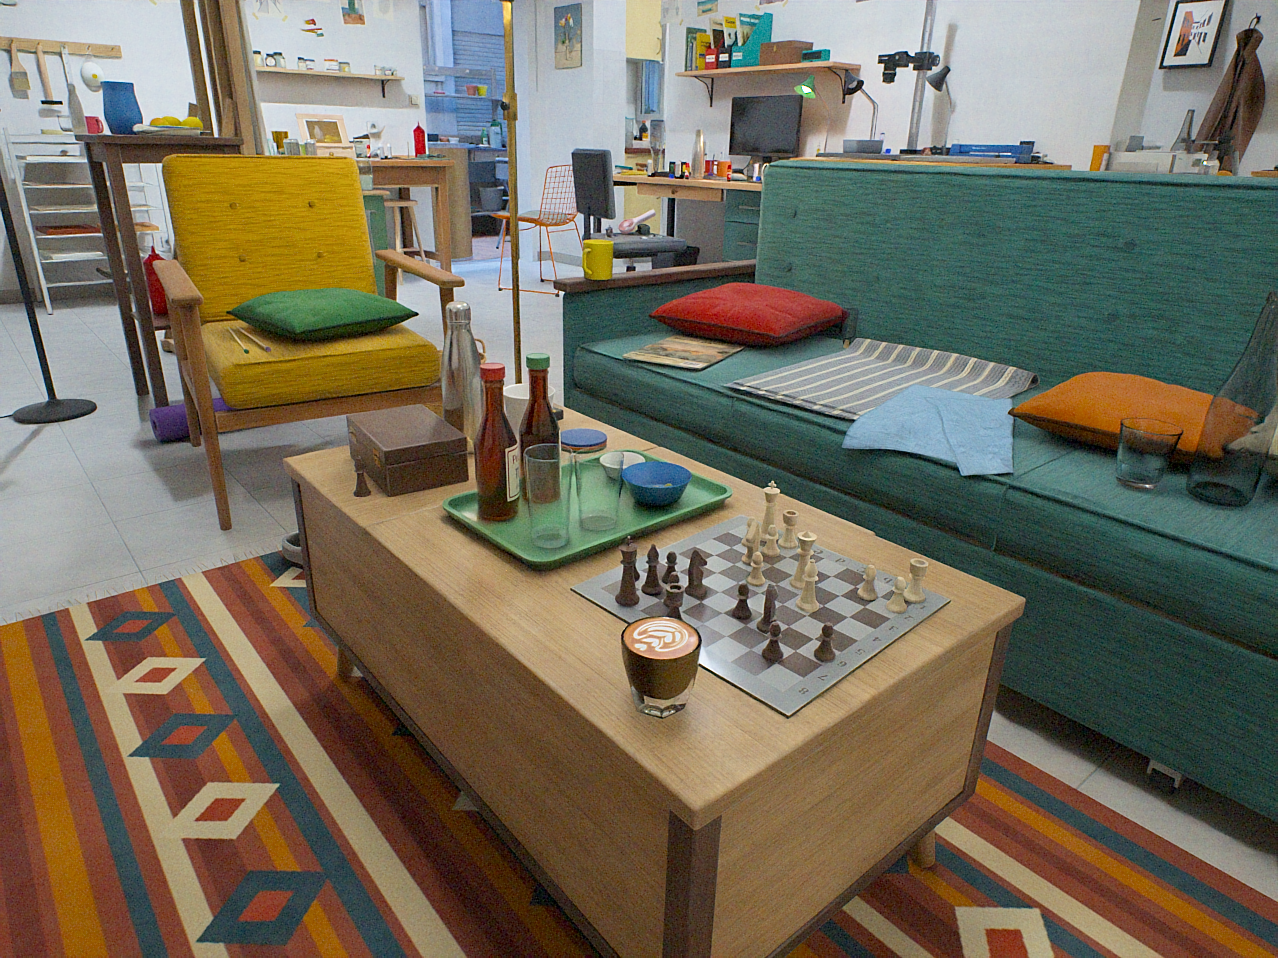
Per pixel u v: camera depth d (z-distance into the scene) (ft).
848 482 5.184
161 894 3.530
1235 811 4.121
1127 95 11.531
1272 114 16.513
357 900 3.521
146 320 9.054
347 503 3.971
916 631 3.010
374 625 4.029
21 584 5.943
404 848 3.785
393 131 19.119
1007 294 6.407
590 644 2.890
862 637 2.942
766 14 15.277
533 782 3.010
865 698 2.638
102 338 13.095
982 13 12.549
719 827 2.322
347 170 8.358
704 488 4.149
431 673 3.570
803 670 2.750
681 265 17.412
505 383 11.134
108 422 9.305
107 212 9.484
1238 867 3.796
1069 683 4.354
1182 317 5.543
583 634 2.948
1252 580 3.599
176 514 7.090
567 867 2.948
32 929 3.362
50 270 15.801
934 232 6.770
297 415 6.877
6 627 5.402
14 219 15.229
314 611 4.788
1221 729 3.830
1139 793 4.223
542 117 21.429
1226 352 5.384
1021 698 4.938
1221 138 13.231
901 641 2.947
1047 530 4.245
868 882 3.152
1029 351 6.369
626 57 21.367
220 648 5.230
